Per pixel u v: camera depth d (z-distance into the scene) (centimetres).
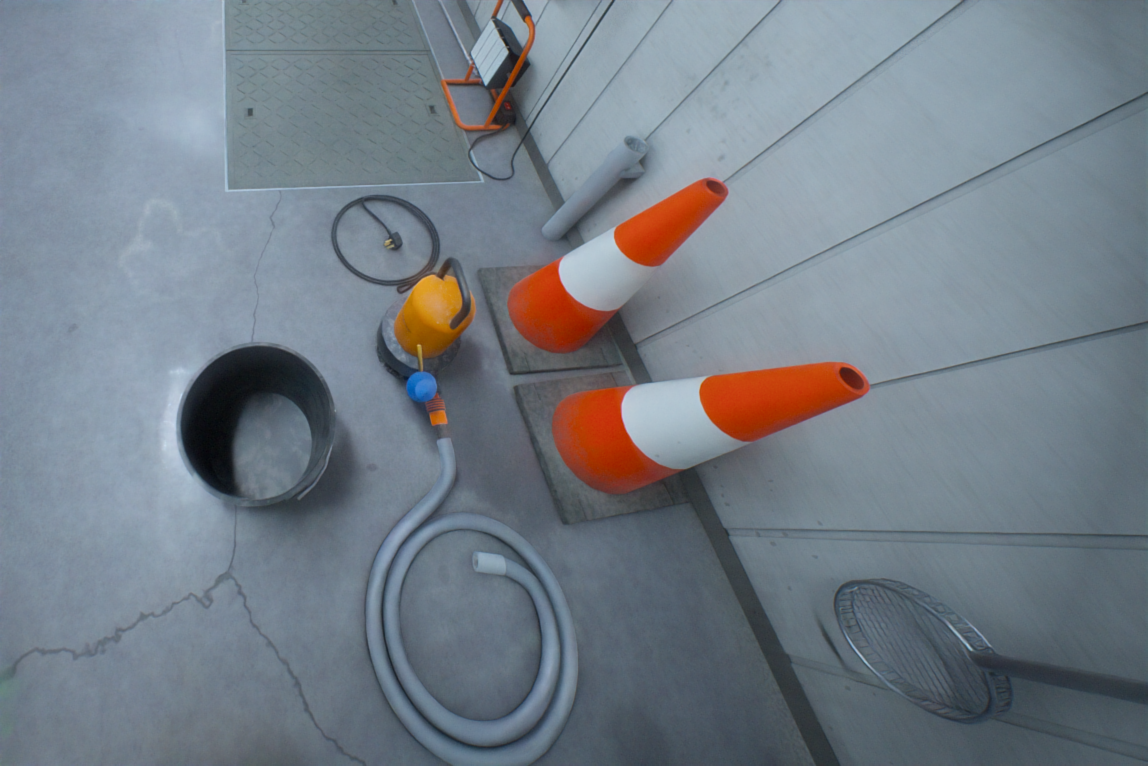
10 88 136.8
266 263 112.8
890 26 59.9
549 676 74.2
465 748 69.5
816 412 56.4
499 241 122.1
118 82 141.9
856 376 54.2
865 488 65.2
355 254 116.3
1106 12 44.9
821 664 72.1
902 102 59.2
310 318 106.2
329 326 105.6
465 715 73.0
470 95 152.4
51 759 66.9
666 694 76.3
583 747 72.2
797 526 74.0
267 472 88.3
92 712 69.7
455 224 123.9
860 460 65.6
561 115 124.4
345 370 100.5
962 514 56.2
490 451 94.1
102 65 145.4
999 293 52.4
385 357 97.0
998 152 51.8
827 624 70.7
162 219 117.1
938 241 56.8
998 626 53.9
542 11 130.0
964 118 54.2
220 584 79.1
